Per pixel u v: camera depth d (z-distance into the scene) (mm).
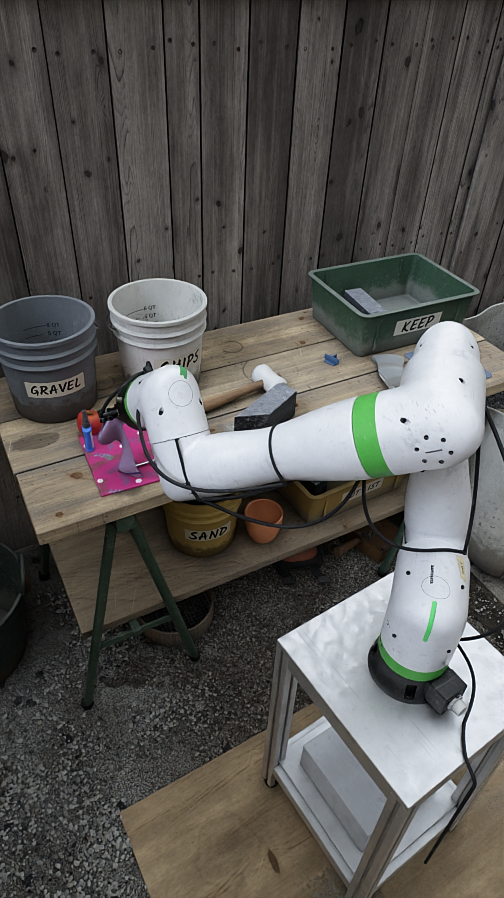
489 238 2416
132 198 1658
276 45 1606
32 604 2090
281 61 1636
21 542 2181
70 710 1814
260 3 1530
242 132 1698
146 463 1446
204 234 1822
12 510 2080
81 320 1589
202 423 1042
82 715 1798
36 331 1620
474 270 2455
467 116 2026
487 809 1645
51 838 1554
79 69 1428
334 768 1468
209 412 1625
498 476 2037
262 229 1907
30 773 1676
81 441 1508
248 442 971
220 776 1682
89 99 1473
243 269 1960
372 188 2012
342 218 2025
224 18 1510
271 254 1976
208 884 1492
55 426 1555
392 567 2267
